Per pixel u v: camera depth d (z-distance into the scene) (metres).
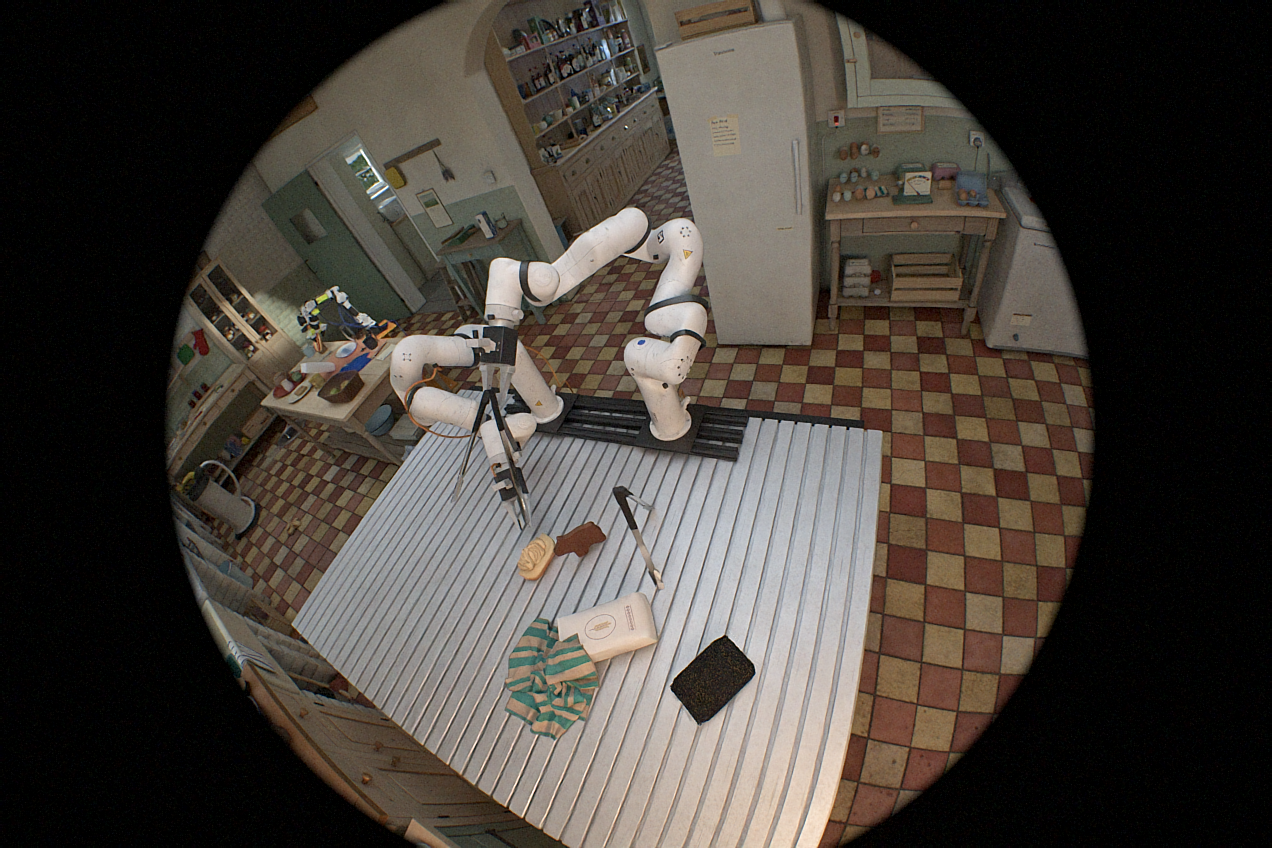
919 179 1.784
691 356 0.946
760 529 0.953
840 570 0.837
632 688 0.816
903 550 1.618
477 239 3.307
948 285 2.096
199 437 3.369
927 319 2.368
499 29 3.278
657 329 0.981
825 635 0.768
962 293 2.173
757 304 2.389
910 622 1.442
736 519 1.001
